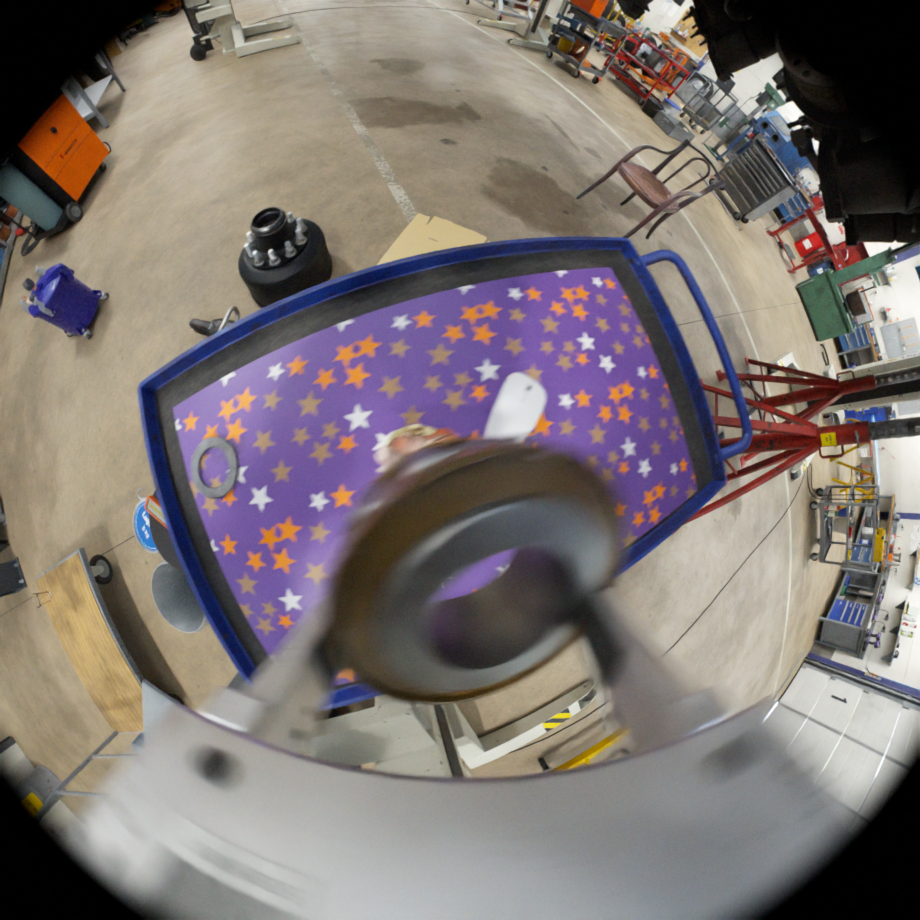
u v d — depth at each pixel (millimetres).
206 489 322
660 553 1514
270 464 347
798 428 807
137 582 976
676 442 465
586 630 102
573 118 1678
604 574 108
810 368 2349
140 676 765
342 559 69
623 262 467
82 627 675
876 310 1986
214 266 1108
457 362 395
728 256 1956
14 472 717
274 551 343
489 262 412
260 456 345
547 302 425
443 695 101
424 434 367
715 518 1634
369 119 1287
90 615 701
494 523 76
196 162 1029
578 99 1761
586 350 434
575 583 95
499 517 76
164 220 1008
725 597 1669
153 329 1033
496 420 382
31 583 717
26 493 752
